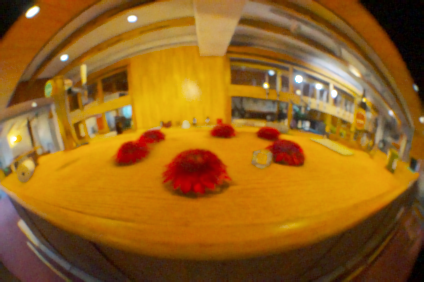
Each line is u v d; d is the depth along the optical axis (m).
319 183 0.166
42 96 0.821
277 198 0.150
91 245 0.329
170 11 0.581
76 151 0.474
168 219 0.135
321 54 0.788
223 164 0.202
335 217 0.104
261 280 0.424
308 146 0.346
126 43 1.005
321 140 0.404
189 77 1.397
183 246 0.114
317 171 0.201
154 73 1.372
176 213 0.142
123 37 0.780
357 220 0.094
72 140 0.509
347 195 0.127
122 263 0.395
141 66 1.314
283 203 0.141
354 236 0.308
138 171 0.237
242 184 0.184
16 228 0.859
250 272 0.361
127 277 0.483
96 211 0.142
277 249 0.108
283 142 0.242
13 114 0.516
